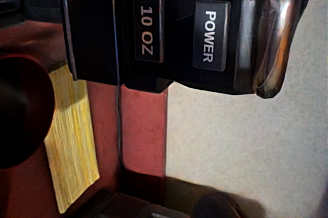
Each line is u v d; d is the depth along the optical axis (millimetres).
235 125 627
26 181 473
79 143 565
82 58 205
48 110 389
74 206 598
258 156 630
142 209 608
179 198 749
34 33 437
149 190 750
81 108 551
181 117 670
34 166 482
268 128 602
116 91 666
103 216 587
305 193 617
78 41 201
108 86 634
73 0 190
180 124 677
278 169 622
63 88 500
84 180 596
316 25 510
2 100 388
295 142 590
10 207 453
